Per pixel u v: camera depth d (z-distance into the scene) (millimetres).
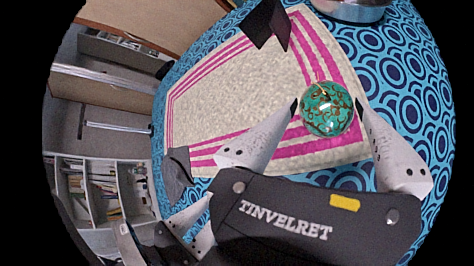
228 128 279
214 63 342
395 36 87
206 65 364
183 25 499
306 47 199
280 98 221
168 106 490
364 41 135
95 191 500
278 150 213
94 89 518
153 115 633
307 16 198
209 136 310
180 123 404
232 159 78
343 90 111
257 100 247
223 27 362
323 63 181
